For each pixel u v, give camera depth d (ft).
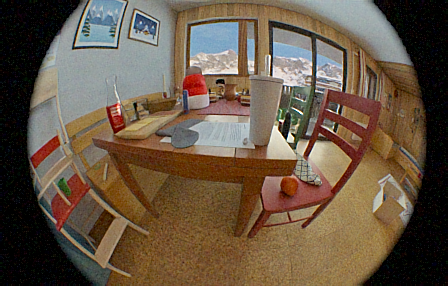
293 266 1.023
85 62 0.769
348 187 2.521
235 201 2.873
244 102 2.174
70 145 0.826
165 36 3.566
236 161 0.711
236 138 0.929
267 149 0.780
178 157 0.755
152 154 0.783
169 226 2.007
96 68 1.206
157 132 0.950
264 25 3.653
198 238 1.851
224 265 1.292
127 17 1.197
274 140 0.908
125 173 1.395
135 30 1.851
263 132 0.763
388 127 3.674
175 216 2.301
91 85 1.241
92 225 0.861
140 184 2.219
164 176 3.365
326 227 1.614
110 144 0.844
